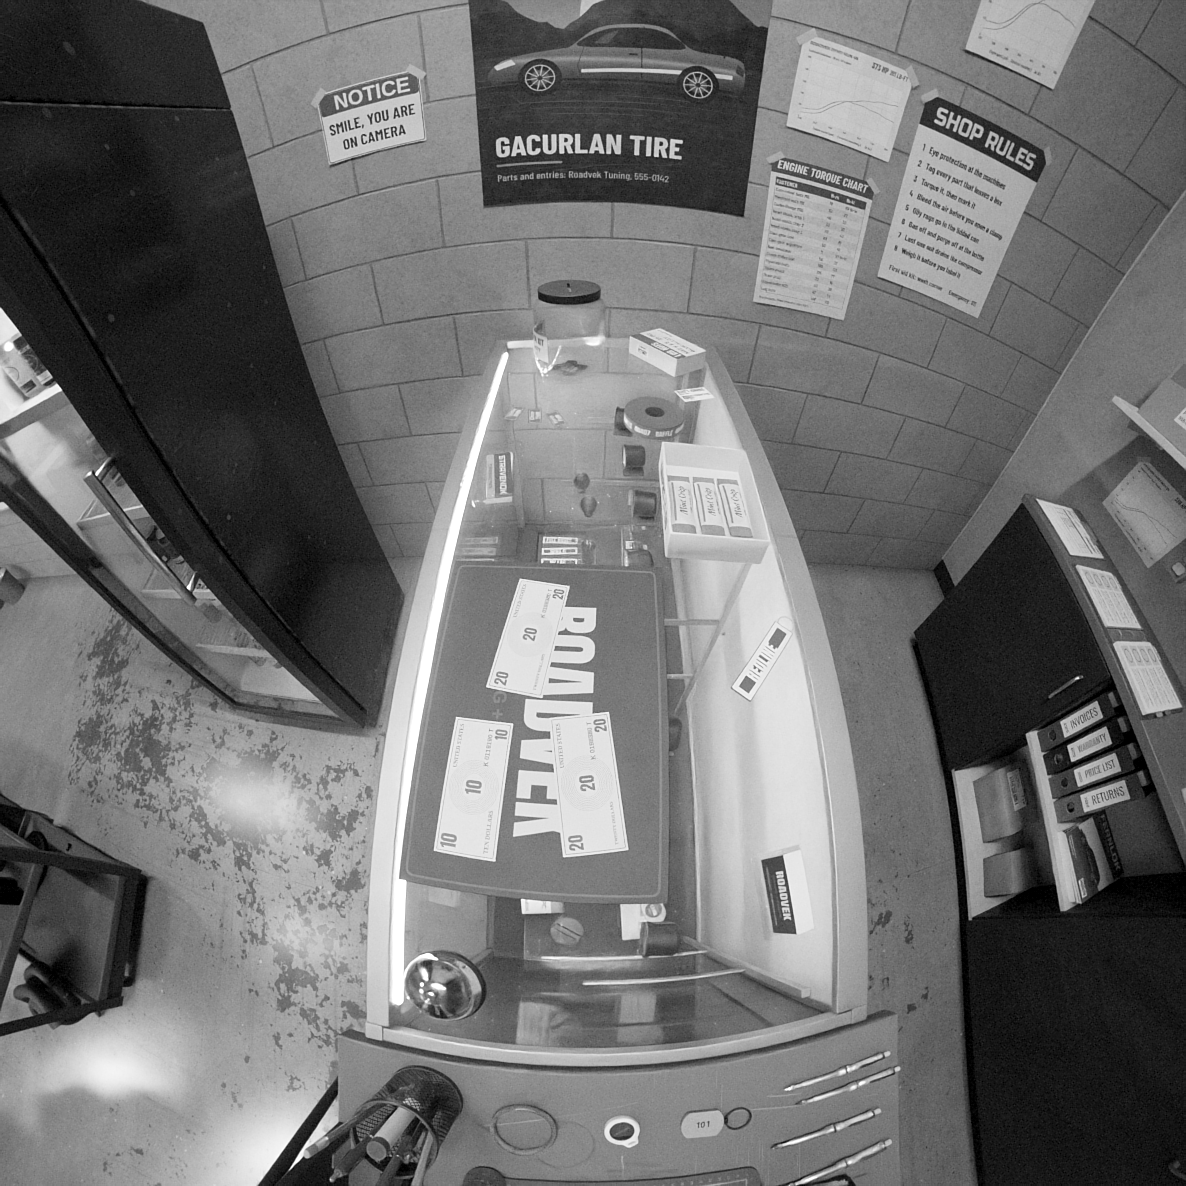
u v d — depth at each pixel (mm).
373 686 1431
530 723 506
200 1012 756
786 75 429
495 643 562
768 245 810
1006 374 923
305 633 1021
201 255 433
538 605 591
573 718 509
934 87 361
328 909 1088
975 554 1515
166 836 1115
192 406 540
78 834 1010
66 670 1467
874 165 552
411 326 1033
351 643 1281
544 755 486
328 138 531
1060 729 772
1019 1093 427
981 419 1103
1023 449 1125
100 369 321
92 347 302
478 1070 281
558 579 614
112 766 1226
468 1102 255
